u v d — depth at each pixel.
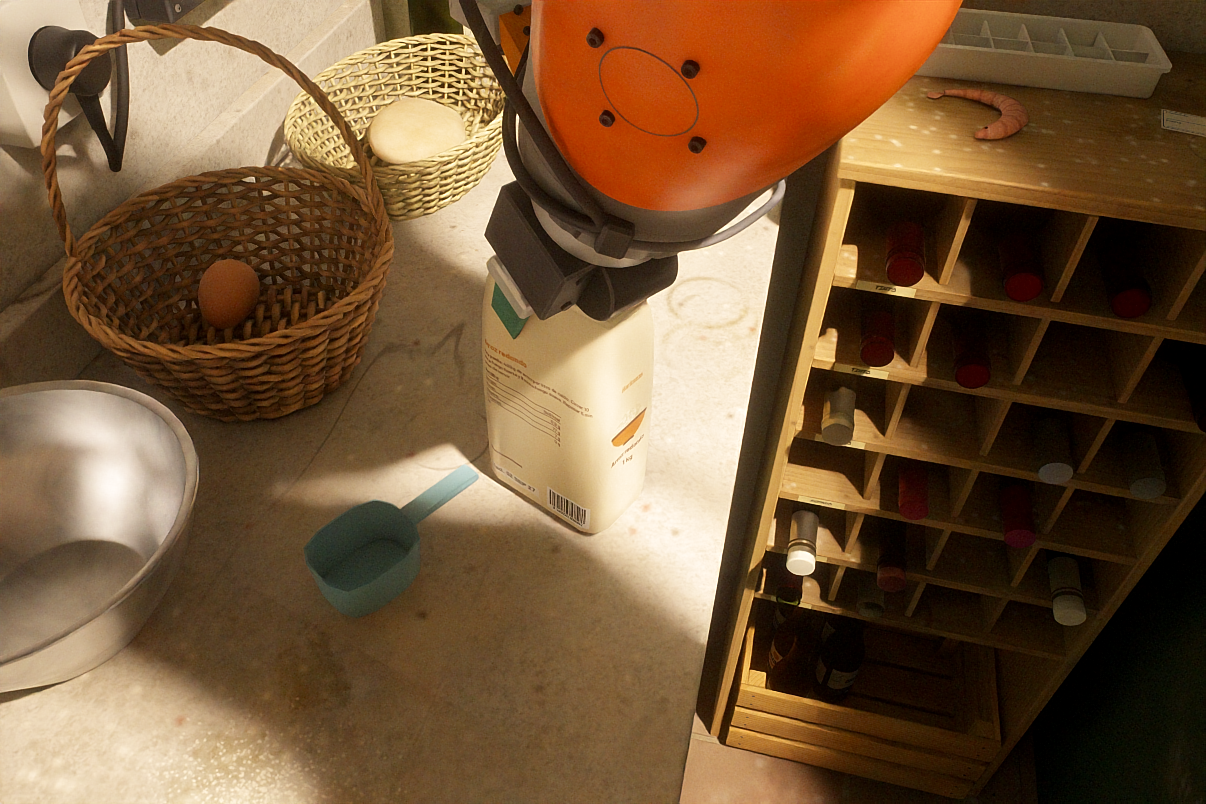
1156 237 0.826
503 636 0.533
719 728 1.412
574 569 0.567
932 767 1.310
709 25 0.236
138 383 0.674
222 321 0.679
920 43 0.250
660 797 0.469
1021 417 0.970
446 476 0.573
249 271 0.693
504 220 0.422
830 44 0.232
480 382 0.683
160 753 0.480
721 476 0.623
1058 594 0.991
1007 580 1.059
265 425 0.647
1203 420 0.783
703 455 0.636
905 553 1.028
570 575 0.564
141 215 0.672
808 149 0.285
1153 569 1.141
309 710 0.498
